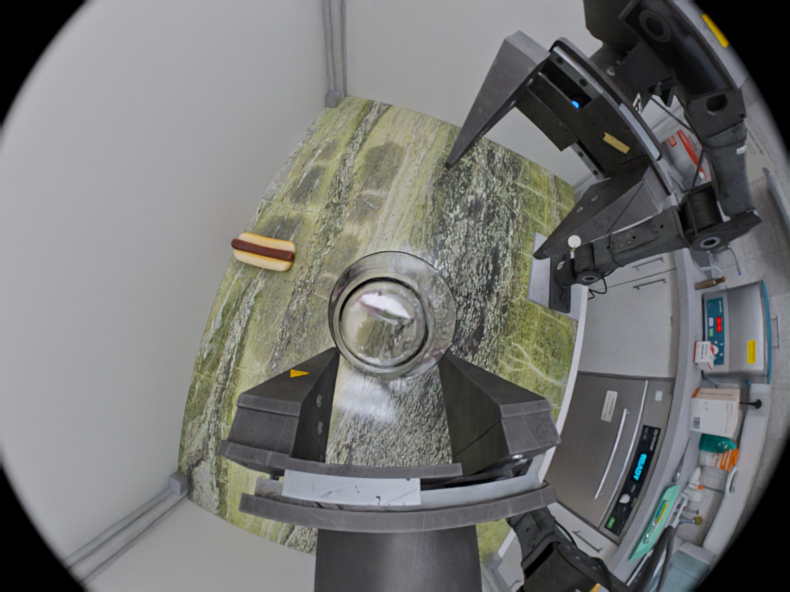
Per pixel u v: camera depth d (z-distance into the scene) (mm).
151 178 198
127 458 207
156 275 264
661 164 546
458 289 502
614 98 76
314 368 113
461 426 112
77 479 95
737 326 263
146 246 230
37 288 77
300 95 431
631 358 617
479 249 525
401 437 435
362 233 501
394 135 563
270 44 254
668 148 597
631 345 634
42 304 85
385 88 534
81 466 110
